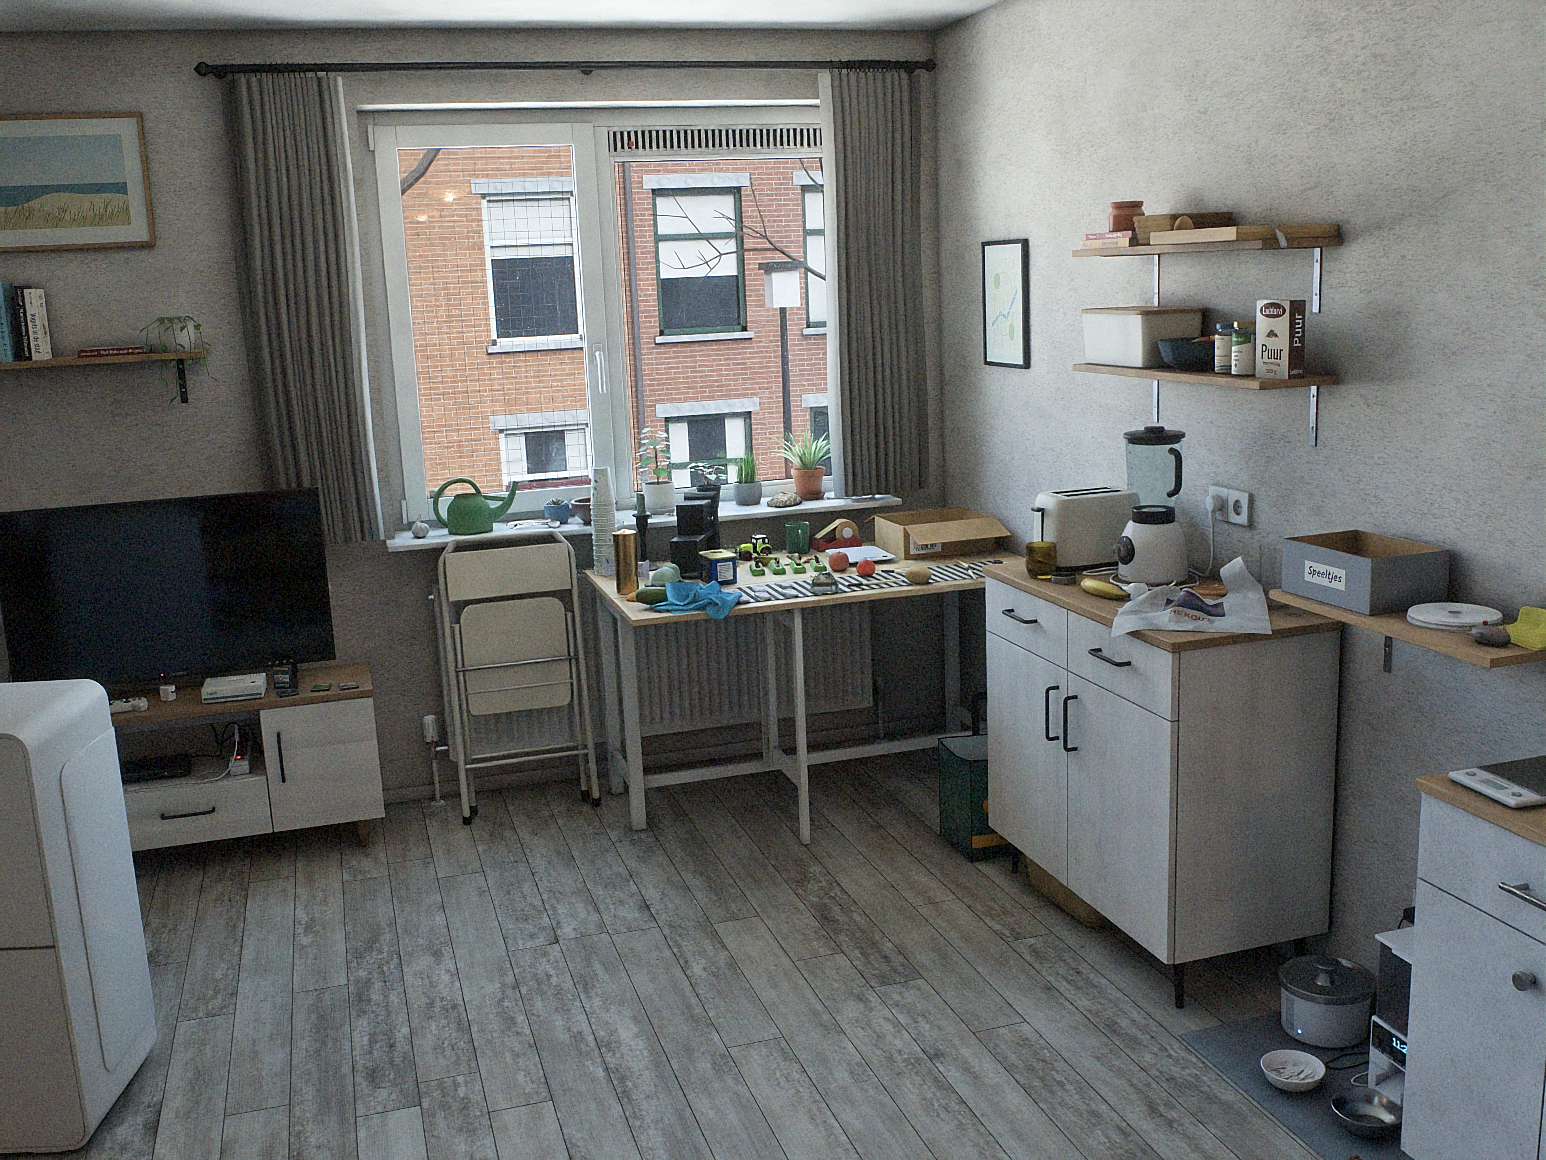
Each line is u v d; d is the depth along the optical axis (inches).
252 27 165.38
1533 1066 86.86
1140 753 125.16
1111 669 128.57
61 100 162.16
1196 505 143.49
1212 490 139.84
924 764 193.43
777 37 184.83
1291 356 119.48
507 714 185.26
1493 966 89.40
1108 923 143.52
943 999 130.81
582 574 184.71
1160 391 147.65
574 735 187.99
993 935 142.95
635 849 168.74
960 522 181.85
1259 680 121.82
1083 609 131.92
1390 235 113.58
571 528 183.87
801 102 190.29
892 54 189.65
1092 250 142.39
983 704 197.09
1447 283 108.28
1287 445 128.77
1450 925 92.77
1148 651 122.28
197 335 170.85
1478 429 106.81
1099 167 154.50
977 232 184.39
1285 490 129.69
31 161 161.96
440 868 165.48
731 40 183.19
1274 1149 106.12
